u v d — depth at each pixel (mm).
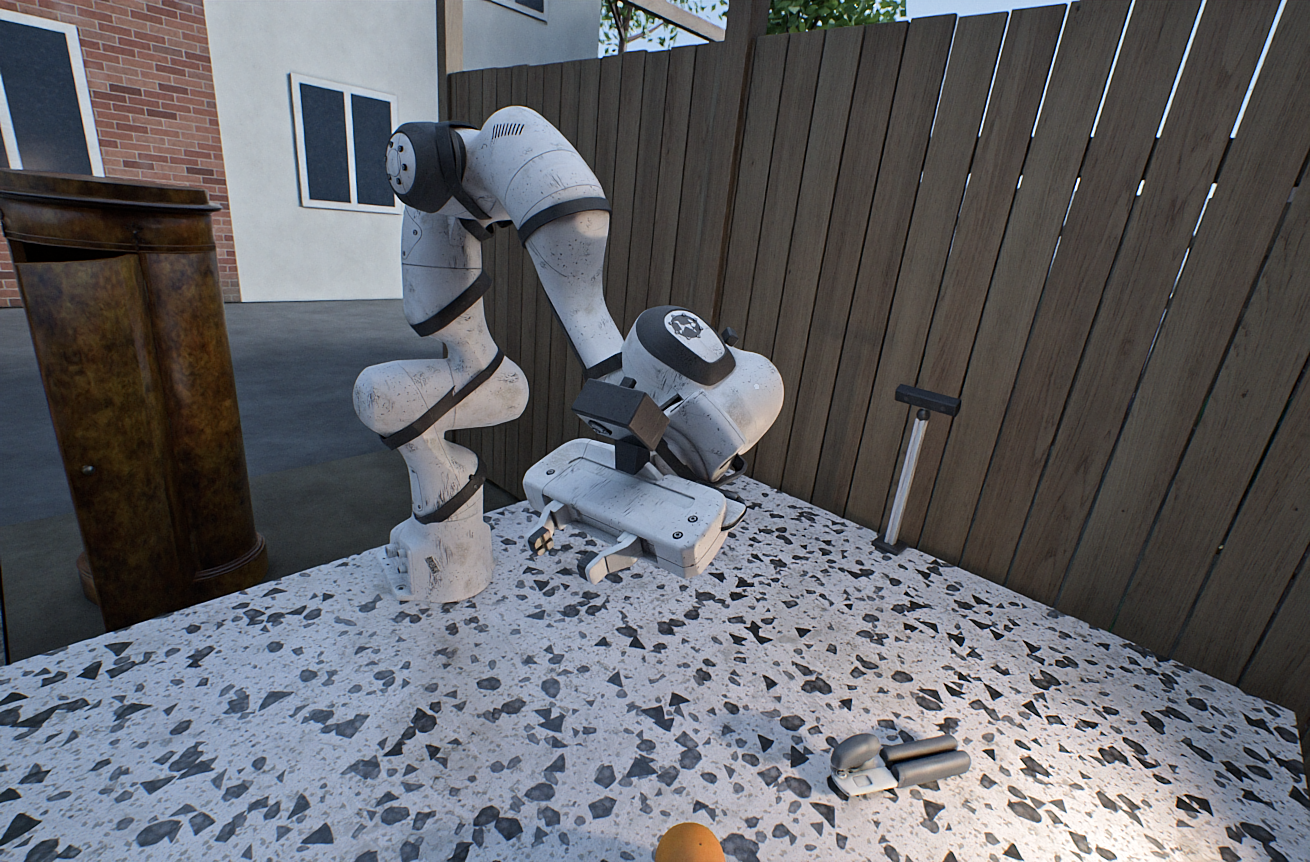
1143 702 942
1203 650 1163
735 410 592
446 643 896
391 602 970
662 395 622
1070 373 1230
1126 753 839
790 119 1546
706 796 706
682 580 1118
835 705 864
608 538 515
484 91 2409
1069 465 1260
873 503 1578
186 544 1819
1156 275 1112
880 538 1336
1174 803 769
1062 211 1192
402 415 860
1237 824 750
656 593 1071
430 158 697
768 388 627
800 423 1685
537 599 1018
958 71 1272
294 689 786
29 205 1503
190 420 1774
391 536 1054
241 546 2006
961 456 1405
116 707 731
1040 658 1017
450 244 827
